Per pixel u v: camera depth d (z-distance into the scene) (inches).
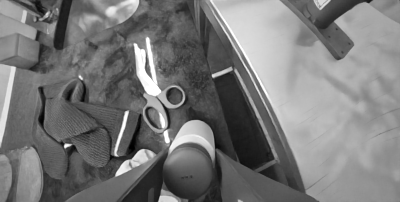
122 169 4.74
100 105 7.40
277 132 6.27
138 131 7.05
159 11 8.72
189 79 7.48
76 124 6.45
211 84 7.33
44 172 6.81
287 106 5.73
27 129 7.60
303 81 5.92
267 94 5.92
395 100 5.27
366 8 6.65
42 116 6.97
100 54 8.33
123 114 7.11
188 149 2.74
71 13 11.84
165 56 7.89
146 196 1.97
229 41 7.66
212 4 7.37
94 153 6.54
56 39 9.59
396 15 13.78
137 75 7.51
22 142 7.40
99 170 6.70
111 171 6.65
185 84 7.43
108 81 7.83
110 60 8.15
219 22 7.80
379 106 5.25
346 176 4.70
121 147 6.30
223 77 43.92
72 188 6.50
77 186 6.52
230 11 7.05
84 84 7.94
